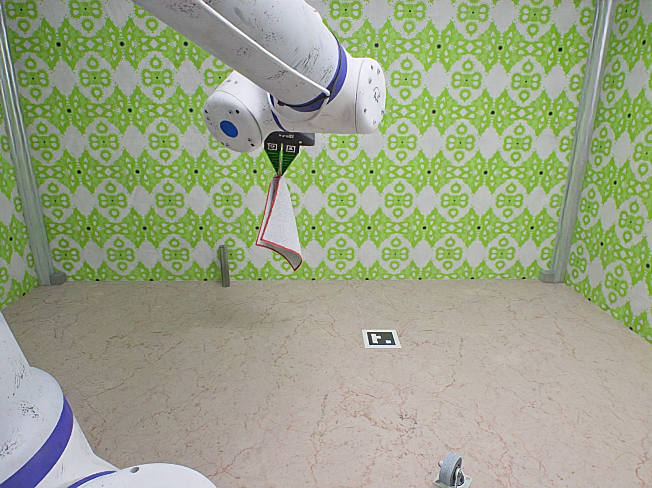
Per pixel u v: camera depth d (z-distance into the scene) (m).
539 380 0.971
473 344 1.122
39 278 1.464
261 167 1.406
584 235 1.409
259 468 0.729
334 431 0.815
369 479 0.708
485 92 1.350
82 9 1.241
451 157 1.413
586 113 1.341
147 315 1.267
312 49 0.424
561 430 0.817
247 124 0.590
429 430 0.819
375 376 0.986
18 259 1.366
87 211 1.435
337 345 1.115
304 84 0.453
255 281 1.524
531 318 1.264
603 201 1.314
